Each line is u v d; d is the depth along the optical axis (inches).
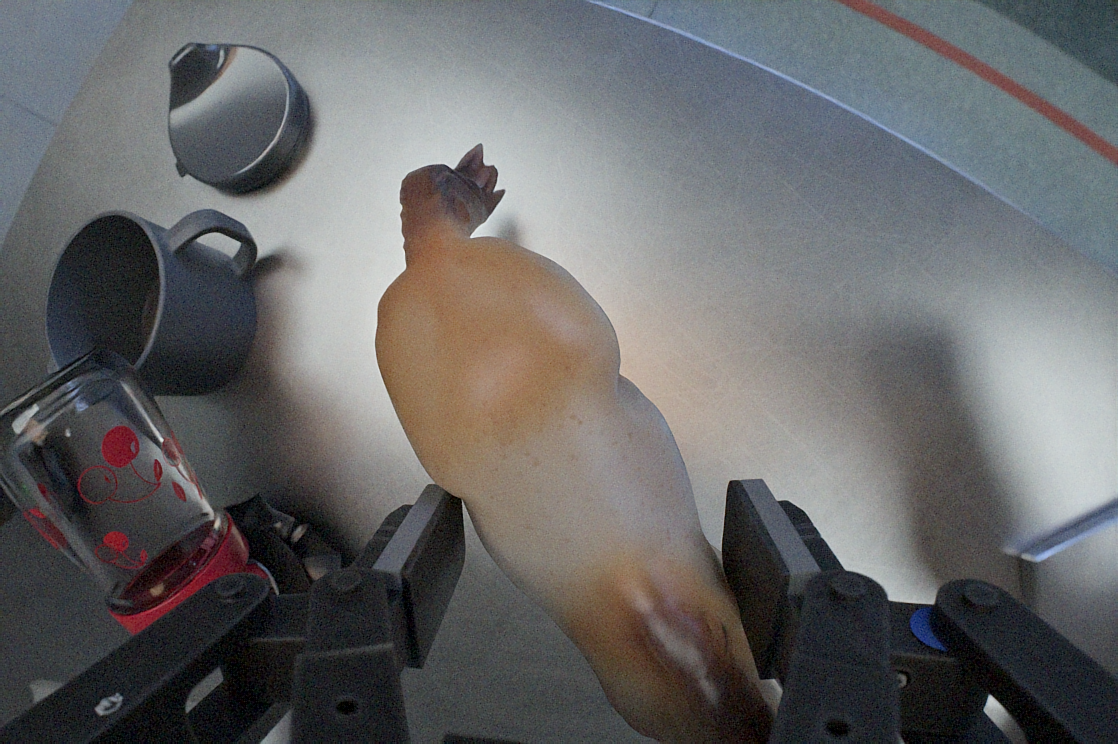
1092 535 5.12
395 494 9.06
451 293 4.37
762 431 7.61
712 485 7.70
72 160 12.76
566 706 7.69
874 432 7.05
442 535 4.09
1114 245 29.29
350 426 9.46
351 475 9.32
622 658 3.47
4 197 51.76
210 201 11.07
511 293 4.18
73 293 9.13
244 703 2.95
